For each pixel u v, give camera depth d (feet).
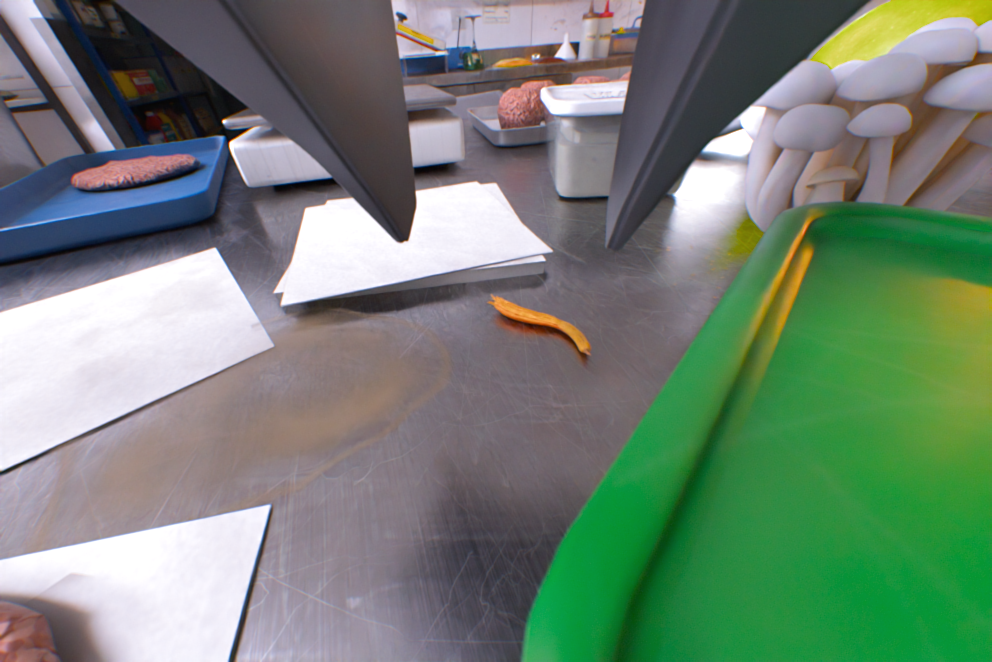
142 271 0.652
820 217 0.207
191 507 0.294
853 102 0.401
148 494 0.306
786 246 0.175
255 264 0.650
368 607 0.233
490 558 0.251
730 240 0.605
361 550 0.260
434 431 0.338
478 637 0.217
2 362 0.461
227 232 0.788
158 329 0.497
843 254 0.190
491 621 0.223
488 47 6.231
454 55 5.315
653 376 0.375
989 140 0.341
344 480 0.304
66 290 0.617
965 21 0.338
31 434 0.363
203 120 11.103
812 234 0.206
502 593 0.234
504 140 1.243
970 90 0.308
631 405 0.347
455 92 4.877
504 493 0.287
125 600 0.243
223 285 0.588
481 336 0.445
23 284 0.647
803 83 0.374
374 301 0.525
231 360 0.436
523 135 1.238
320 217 0.749
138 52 10.591
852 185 0.422
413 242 0.618
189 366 0.431
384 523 0.274
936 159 0.354
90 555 0.268
